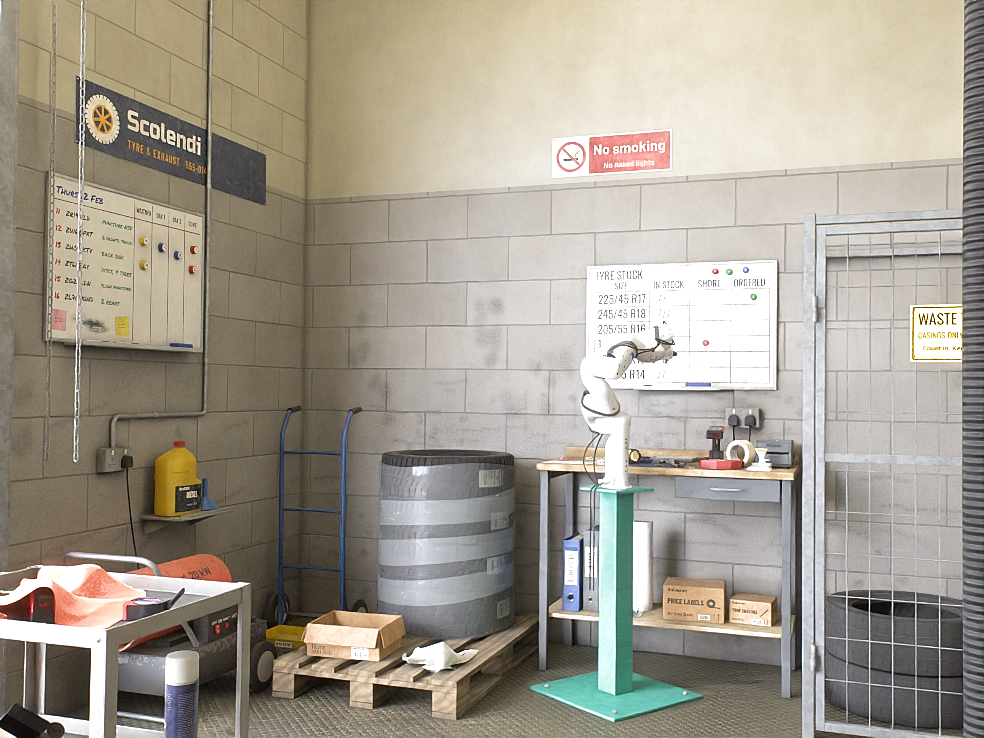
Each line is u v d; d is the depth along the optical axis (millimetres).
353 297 5240
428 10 5130
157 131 4189
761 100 4552
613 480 3991
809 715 3512
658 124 4710
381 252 5190
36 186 3570
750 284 4537
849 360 4397
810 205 4468
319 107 5335
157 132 4189
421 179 5122
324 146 5320
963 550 1798
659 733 3563
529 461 4888
